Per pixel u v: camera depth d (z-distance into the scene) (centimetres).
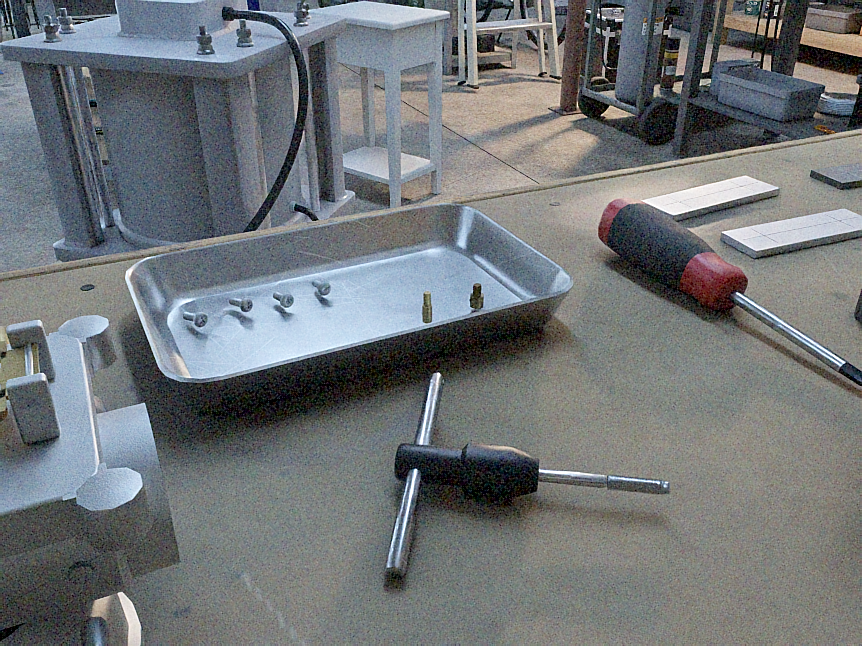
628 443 32.0
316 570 26.2
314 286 42.9
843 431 32.7
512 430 32.7
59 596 19.1
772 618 24.6
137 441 19.9
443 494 29.4
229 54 122.7
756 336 39.3
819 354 36.3
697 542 27.4
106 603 21.8
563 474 28.6
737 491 29.6
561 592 25.5
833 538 27.5
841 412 33.9
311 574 26.1
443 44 516.6
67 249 145.6
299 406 34.2
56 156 138.3
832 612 24.8
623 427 32.9
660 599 25.2
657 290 43.5
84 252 144.5
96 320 22.9
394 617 24.6
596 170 331.3
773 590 25.6
